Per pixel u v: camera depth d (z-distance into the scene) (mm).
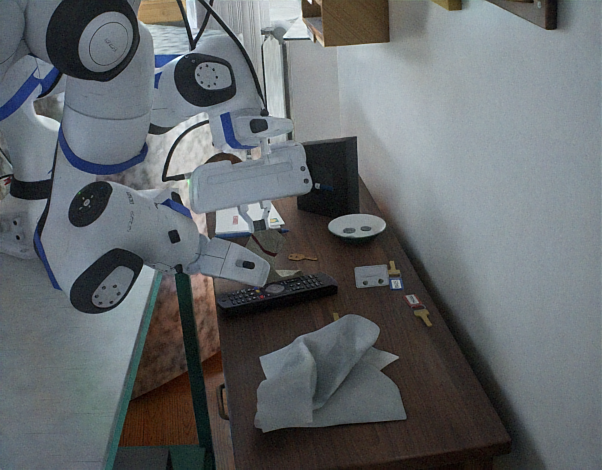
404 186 1689
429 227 1532
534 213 1023
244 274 1243
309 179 1457
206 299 2667
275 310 1421
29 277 1534
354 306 1418
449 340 1305
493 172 1156
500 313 1190
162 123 1417
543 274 1014
